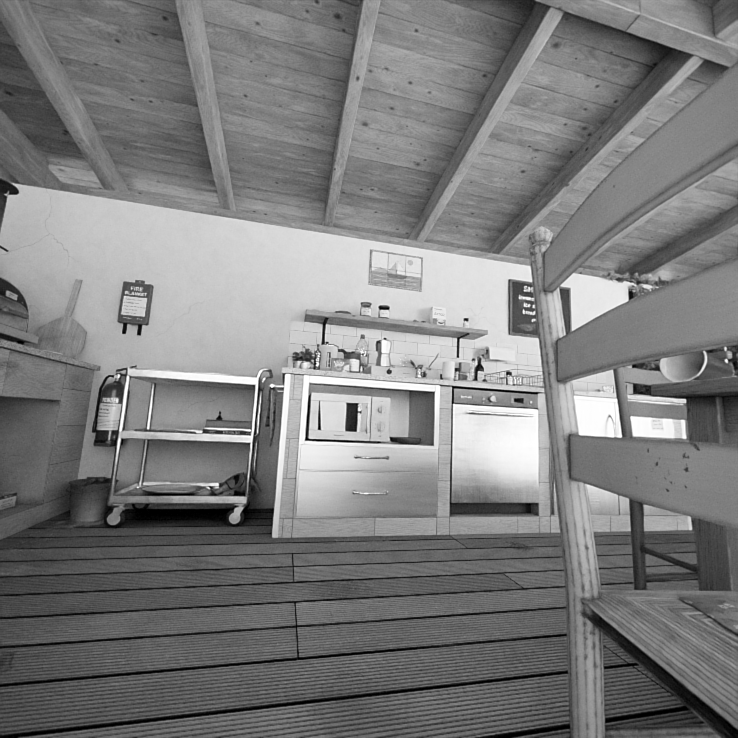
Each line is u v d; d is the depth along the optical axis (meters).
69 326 2.345
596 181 2.788
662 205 2.792
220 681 0.879
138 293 2.501
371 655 1.008
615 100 2.194
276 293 2.754
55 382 2.021
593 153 2.392
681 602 0.410
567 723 0.805
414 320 2.814
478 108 2.254
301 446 1.999
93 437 2.372
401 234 3.431
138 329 2.489
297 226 3.021
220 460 2.525
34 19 1.821
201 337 2.595
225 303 2.661
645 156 0.285
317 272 2.846
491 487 2.234
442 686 0.904
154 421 2.463
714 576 0.759
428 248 3.269
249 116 2.328
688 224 3.235
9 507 1.893
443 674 0.944
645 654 0.358
